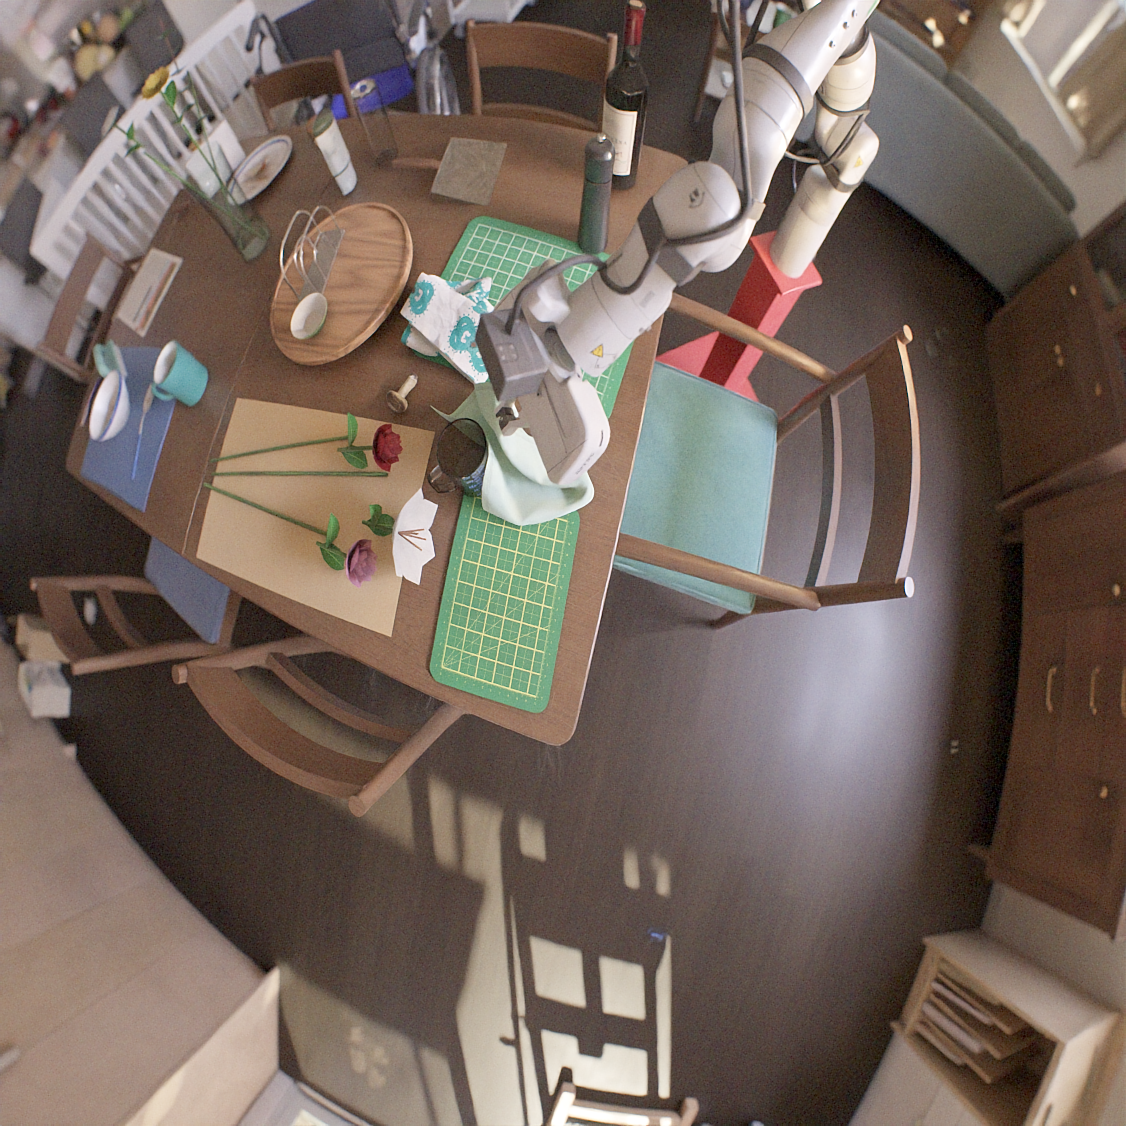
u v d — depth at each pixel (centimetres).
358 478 58.2
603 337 37.3
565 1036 110.0
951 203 123.0
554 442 43.1
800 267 72.2
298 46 76.8
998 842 97.1
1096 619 73.5
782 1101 102.0
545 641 55.0
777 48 21.2
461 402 59.9
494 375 35.9
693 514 88.2
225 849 116.0
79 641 50.0
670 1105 104.1
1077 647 81.0
